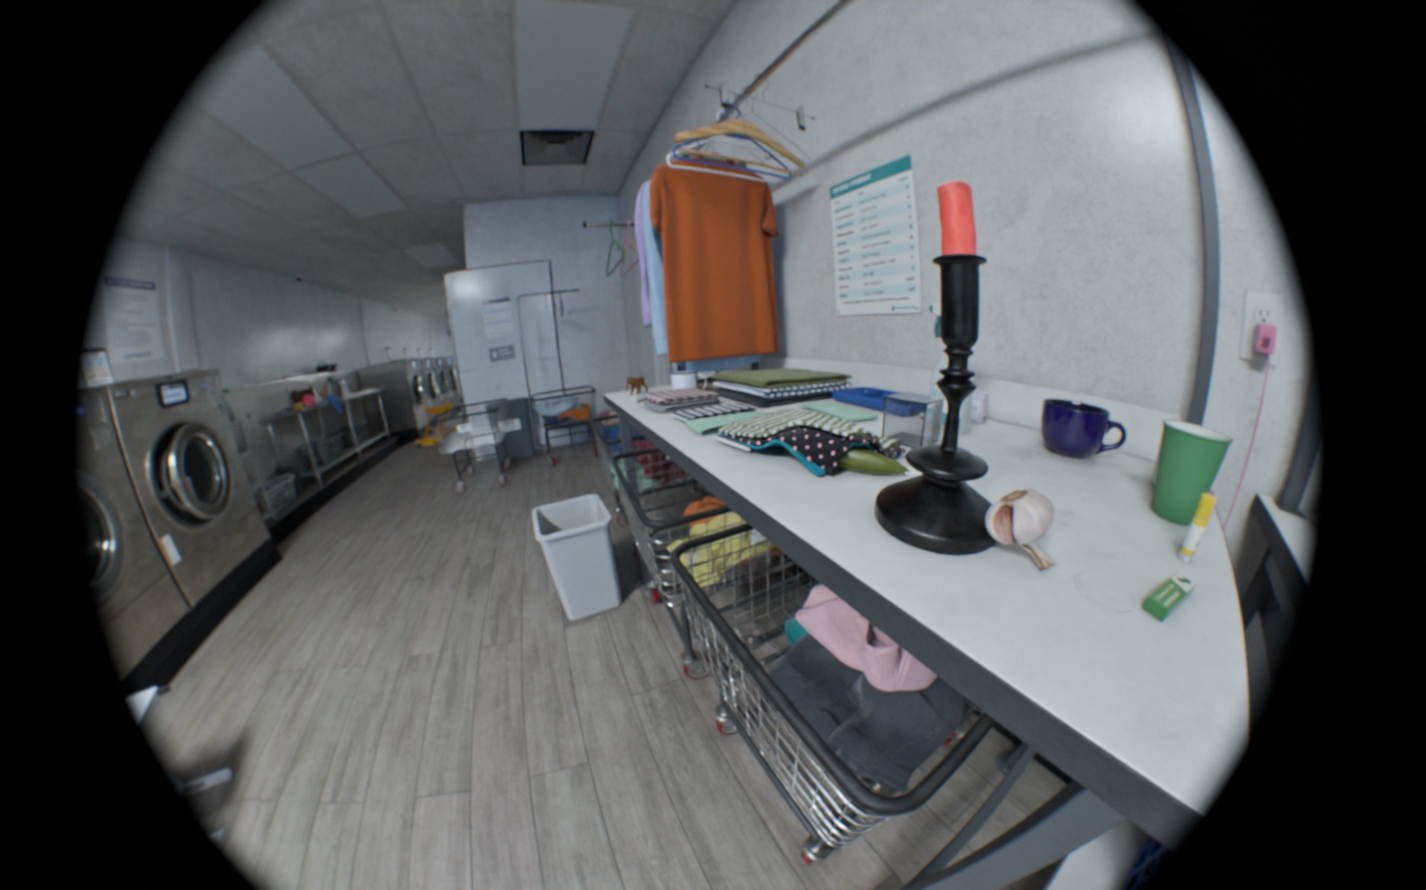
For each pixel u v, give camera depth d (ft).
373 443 13.979
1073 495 0.974
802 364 4.085
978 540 0.782
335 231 7.205
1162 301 0.927
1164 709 0.223
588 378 12.343
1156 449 1.072
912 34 1.559
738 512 1.361
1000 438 1.702
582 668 3.495
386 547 5.835
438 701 2.805
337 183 5.045
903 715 1.448
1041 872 0.826
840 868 1.415
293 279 8.851
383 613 4.003
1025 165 1.398
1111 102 0.715
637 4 2.987
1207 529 0.524
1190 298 0.769
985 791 1.617
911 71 1.762
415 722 2.485
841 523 1.055
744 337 3.859
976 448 1.581
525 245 10.174
